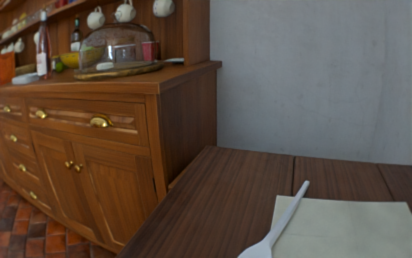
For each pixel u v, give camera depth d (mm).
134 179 728
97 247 1069
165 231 249
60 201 973
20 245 889
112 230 889
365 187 312
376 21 773
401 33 614
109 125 664
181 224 262
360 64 865
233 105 1096
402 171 339
